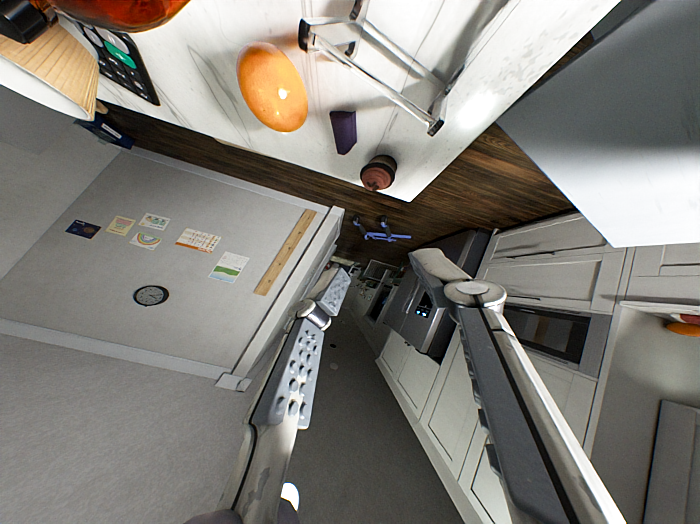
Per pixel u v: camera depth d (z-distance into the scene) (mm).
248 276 1737
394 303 2068
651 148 181
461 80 147
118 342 1530
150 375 1370
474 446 821
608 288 688
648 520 528
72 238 1589
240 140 304
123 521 670
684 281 549
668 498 519
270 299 1735
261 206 1845
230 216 1791
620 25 119
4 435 813
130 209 1681
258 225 1815
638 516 538
